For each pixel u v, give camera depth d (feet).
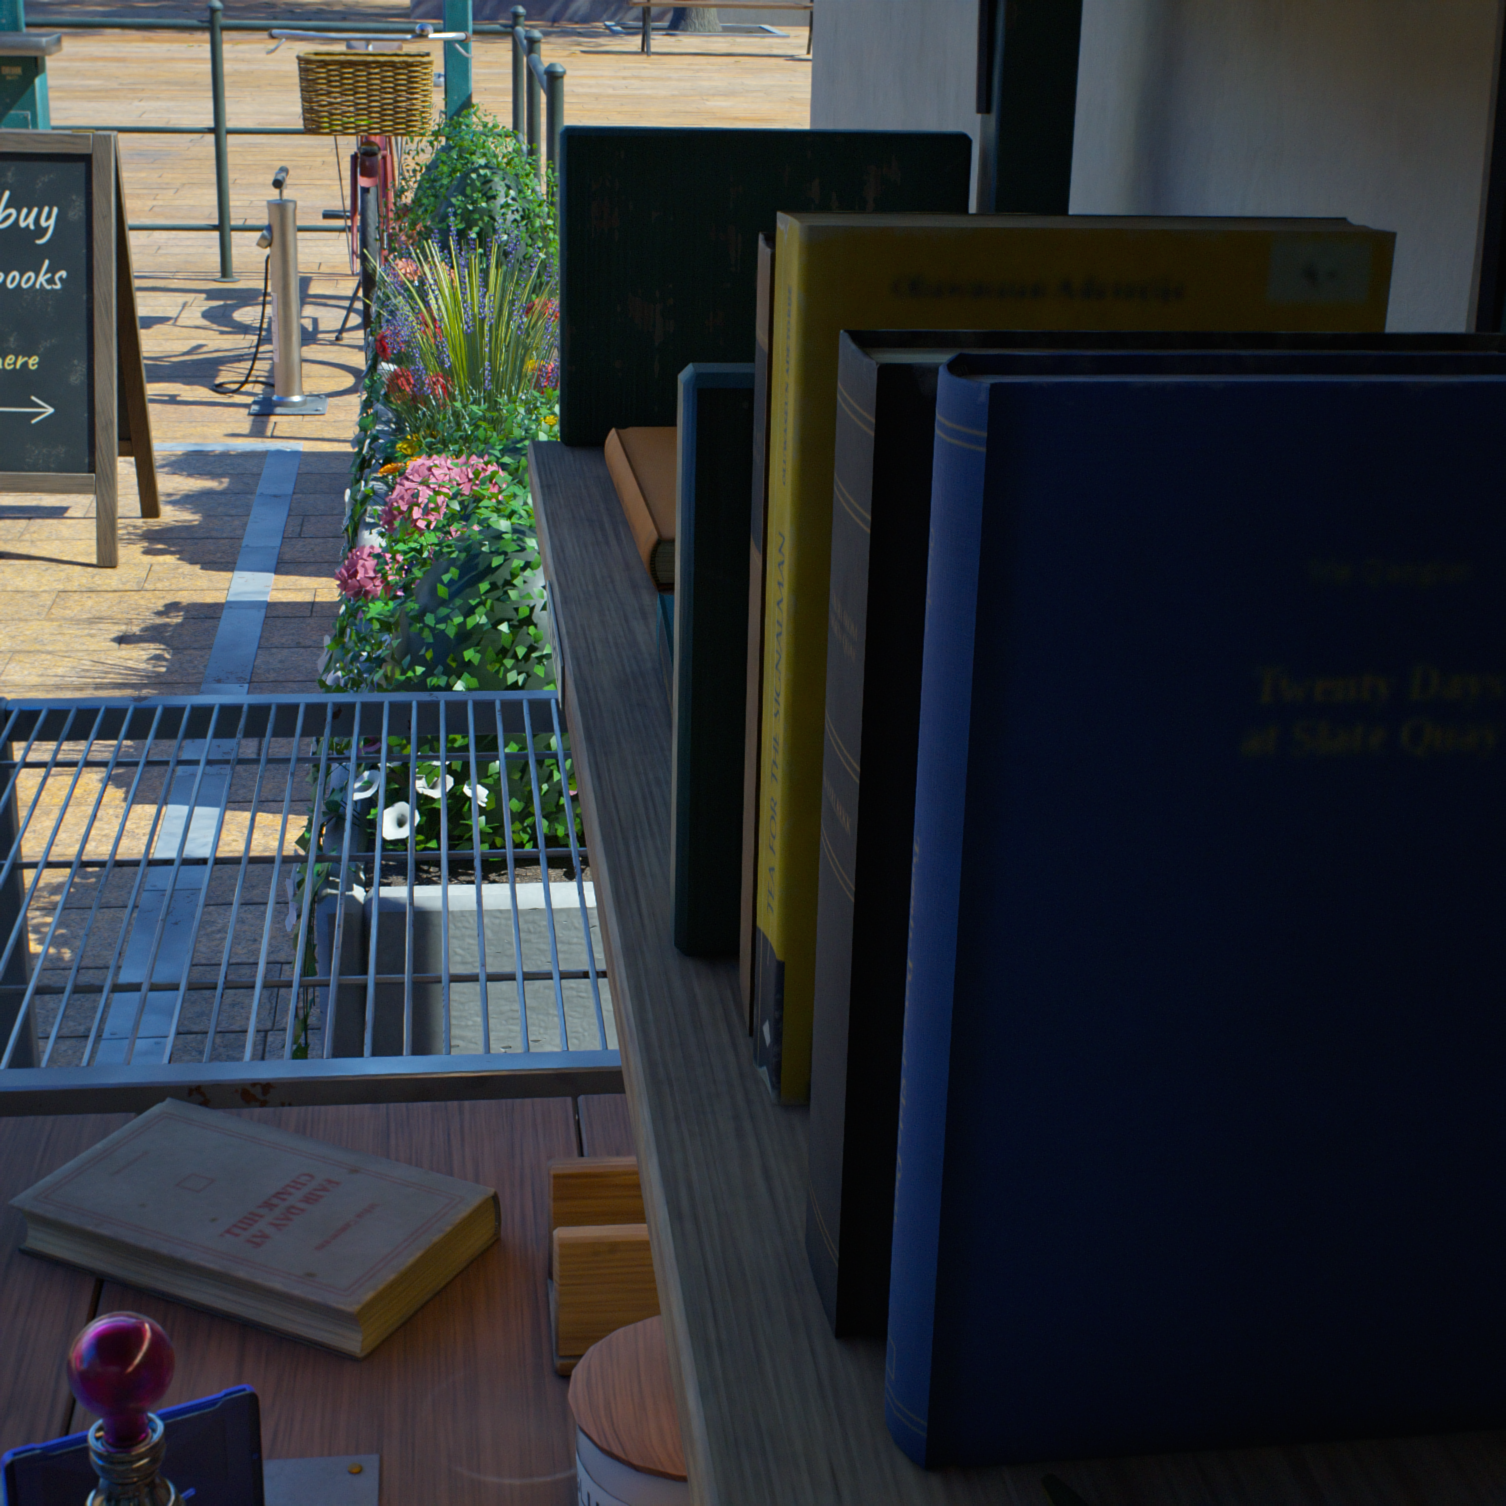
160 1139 3.884
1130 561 1.195
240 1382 3.426
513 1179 3.983
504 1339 3.546
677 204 3.695
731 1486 1.349
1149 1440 1.381
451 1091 4.349
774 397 1.654
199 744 14.134
